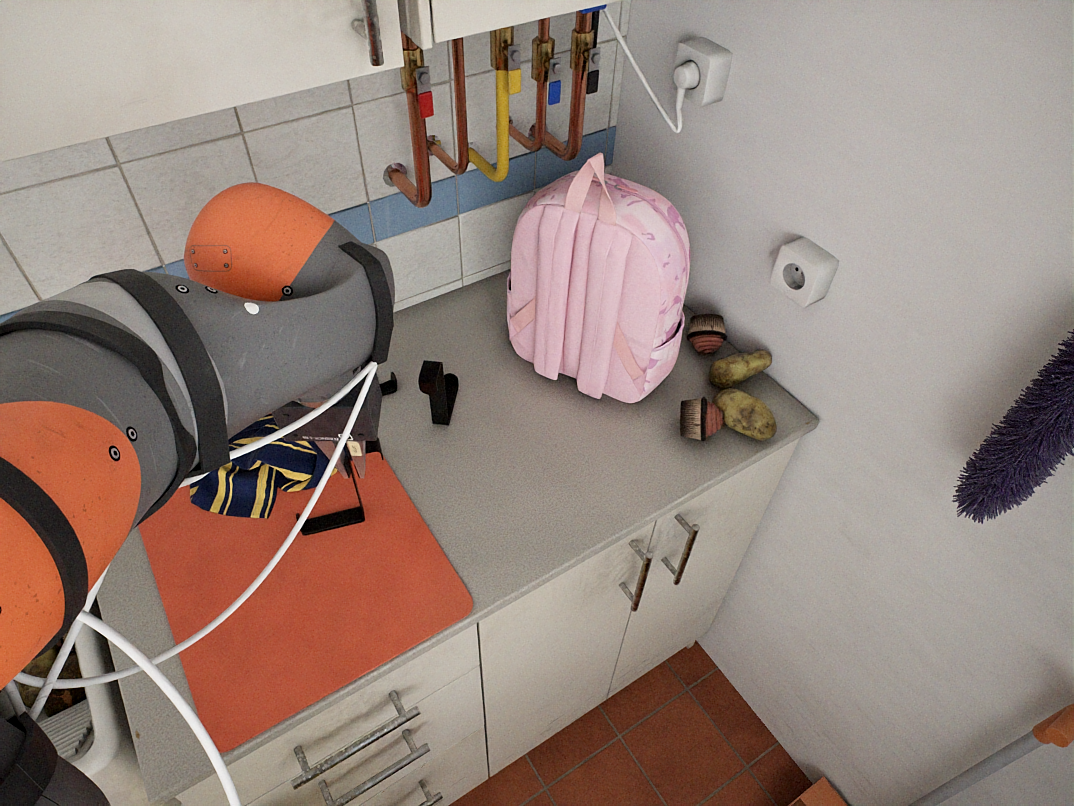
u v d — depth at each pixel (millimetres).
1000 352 839
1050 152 714
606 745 1649
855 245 952
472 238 1268
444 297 1309
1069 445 741
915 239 875
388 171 1088
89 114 567
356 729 954
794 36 908
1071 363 705
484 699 1157
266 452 1002
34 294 925
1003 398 858
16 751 373
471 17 691
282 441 1010
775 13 918
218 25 576
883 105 843
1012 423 769
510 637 1041
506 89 975
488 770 1466
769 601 1463
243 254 553
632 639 1397
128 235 941
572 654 1252
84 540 324
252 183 592
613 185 970
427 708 1044
